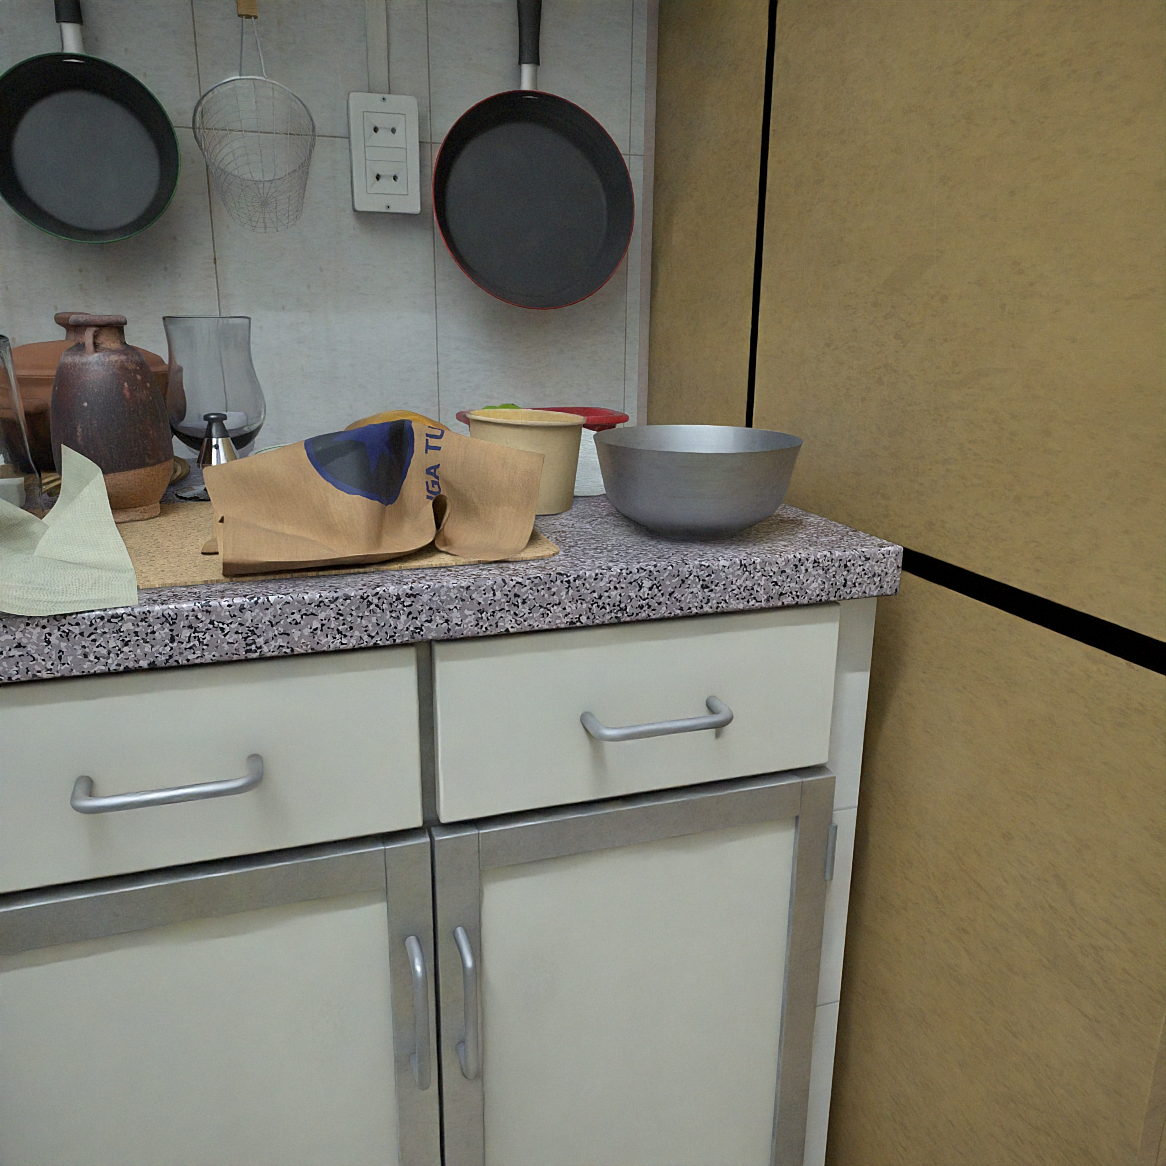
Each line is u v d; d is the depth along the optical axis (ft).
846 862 2.915
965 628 2.557
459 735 2.333
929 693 2.714
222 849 2.220
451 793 2.366
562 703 2.399
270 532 2.239
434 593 2.194
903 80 2.620
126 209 3.509
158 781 2.134
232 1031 2.367
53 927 2.144
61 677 2.034
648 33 4.026
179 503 2.959
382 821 2.327
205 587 2.144
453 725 2.322
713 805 2.623
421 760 2.392
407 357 4.026
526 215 3.959
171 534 2.574
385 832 2.412
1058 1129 2.393
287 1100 2.464
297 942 2.361
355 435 2.348
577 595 2.307
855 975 3.178
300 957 2.373
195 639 2.054
